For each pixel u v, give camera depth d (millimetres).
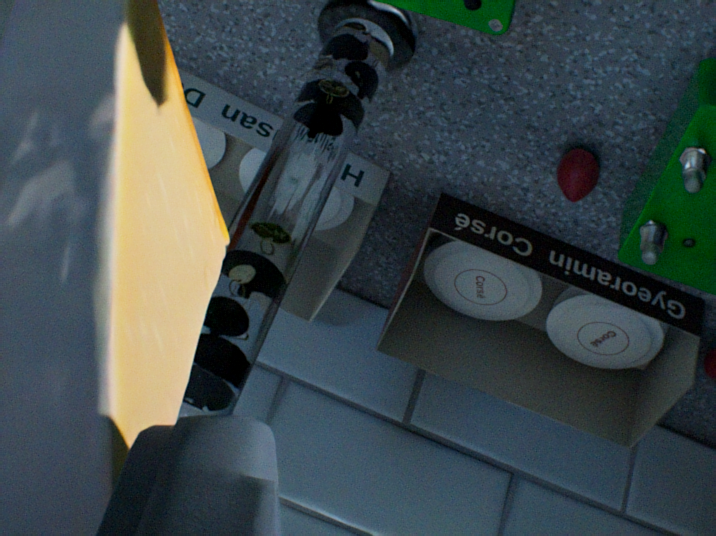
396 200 612
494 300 619
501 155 562
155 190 176
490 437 652
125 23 192
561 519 631
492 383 626
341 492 601
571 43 494
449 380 668
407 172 592
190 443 85
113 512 76
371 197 580
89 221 135
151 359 134
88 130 156
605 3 472
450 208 590
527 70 515
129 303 129
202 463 82
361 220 608
